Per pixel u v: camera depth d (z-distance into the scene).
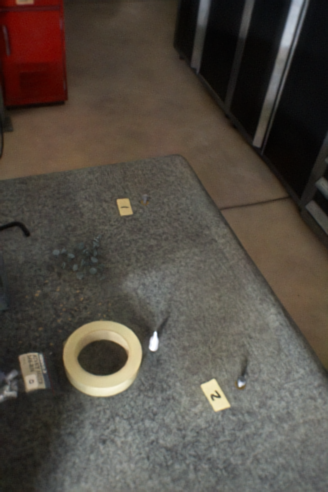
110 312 0.779
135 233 0.907
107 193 0.975
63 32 2.325
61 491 0.592
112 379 0.673
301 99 2.017
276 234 2.126
